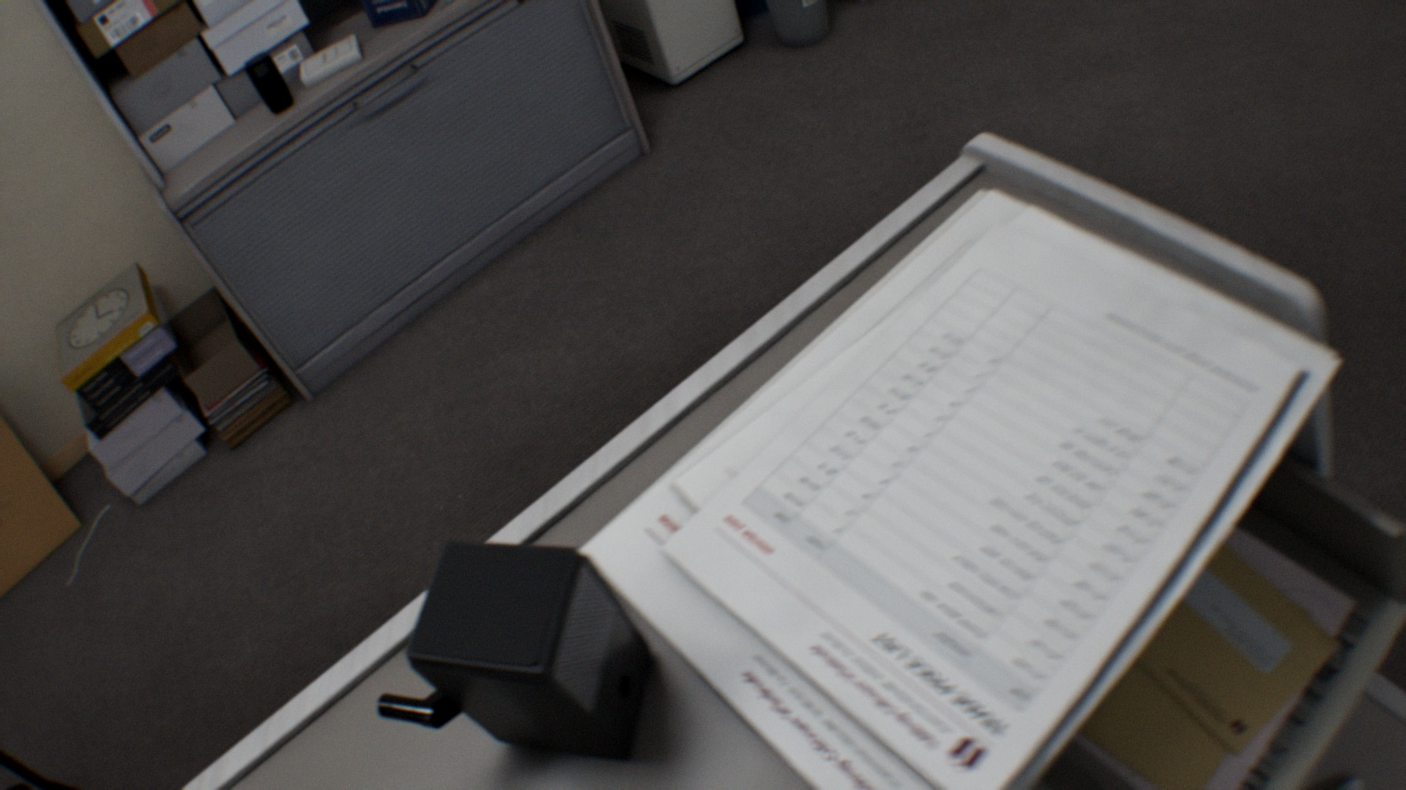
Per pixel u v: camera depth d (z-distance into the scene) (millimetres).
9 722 1911
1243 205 1981
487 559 398
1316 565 560
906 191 2303
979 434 480
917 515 459
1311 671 512
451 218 2435
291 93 2080
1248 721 507
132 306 2125
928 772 375
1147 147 2189
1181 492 425
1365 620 523
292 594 1964
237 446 2345
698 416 565
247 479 2249
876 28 2856
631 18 2806
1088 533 426
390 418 2252
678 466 534
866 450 493
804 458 500
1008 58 2579
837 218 2302
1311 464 543
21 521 2236
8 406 2302
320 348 2364
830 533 466
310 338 2331
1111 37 2533
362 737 476
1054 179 596
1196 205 2020
